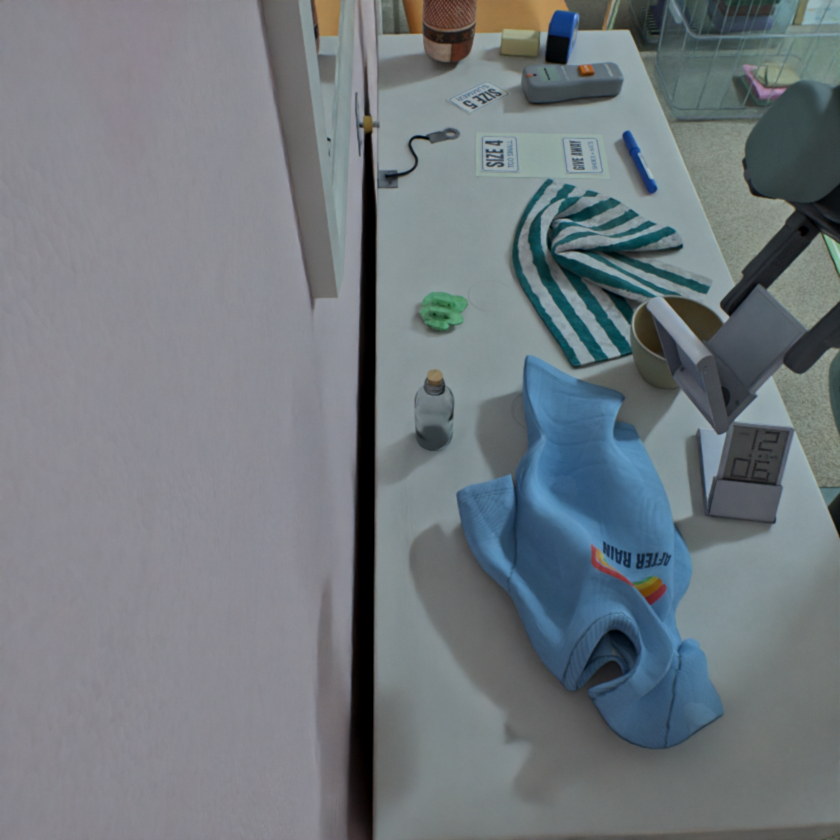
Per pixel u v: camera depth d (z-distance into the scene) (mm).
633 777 580
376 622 657
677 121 2592
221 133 242
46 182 122
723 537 706
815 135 433
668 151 1084
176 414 187
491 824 561
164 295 180
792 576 682
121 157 155
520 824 561
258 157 303
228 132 252
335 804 502
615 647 608
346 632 616
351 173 842
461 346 854
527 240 934
